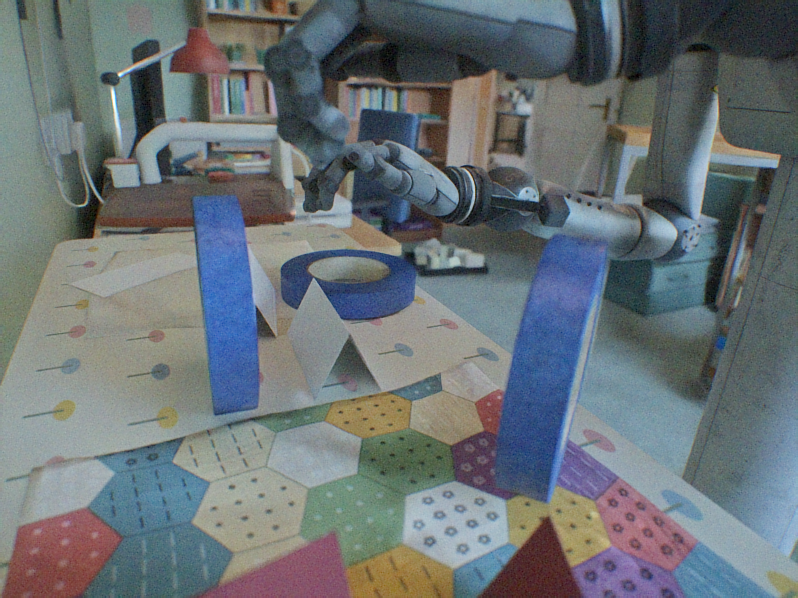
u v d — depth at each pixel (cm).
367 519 25.0
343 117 23.4
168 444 29.0
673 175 71.7
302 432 30.8
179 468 27.4
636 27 20.6
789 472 58.5
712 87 65.8
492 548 23.5
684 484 28.2
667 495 27.4
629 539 24.3
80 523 23.5
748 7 19.9
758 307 57.5
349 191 356.6
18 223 72.6
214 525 23.9
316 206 45.7
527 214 57.6
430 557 23.0
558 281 21.5
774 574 22.8
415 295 52.3
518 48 21.4
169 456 28.2
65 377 35.1
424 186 48.3
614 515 25.8
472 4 20.2
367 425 31.8
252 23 315.8
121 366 36.8
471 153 648.6
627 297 285.4
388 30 24.9
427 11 20.4
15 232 70.3
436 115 368.3
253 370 27.0
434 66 26.2
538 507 26.0
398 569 22.4
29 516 23.7
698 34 20.6
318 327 37.8
